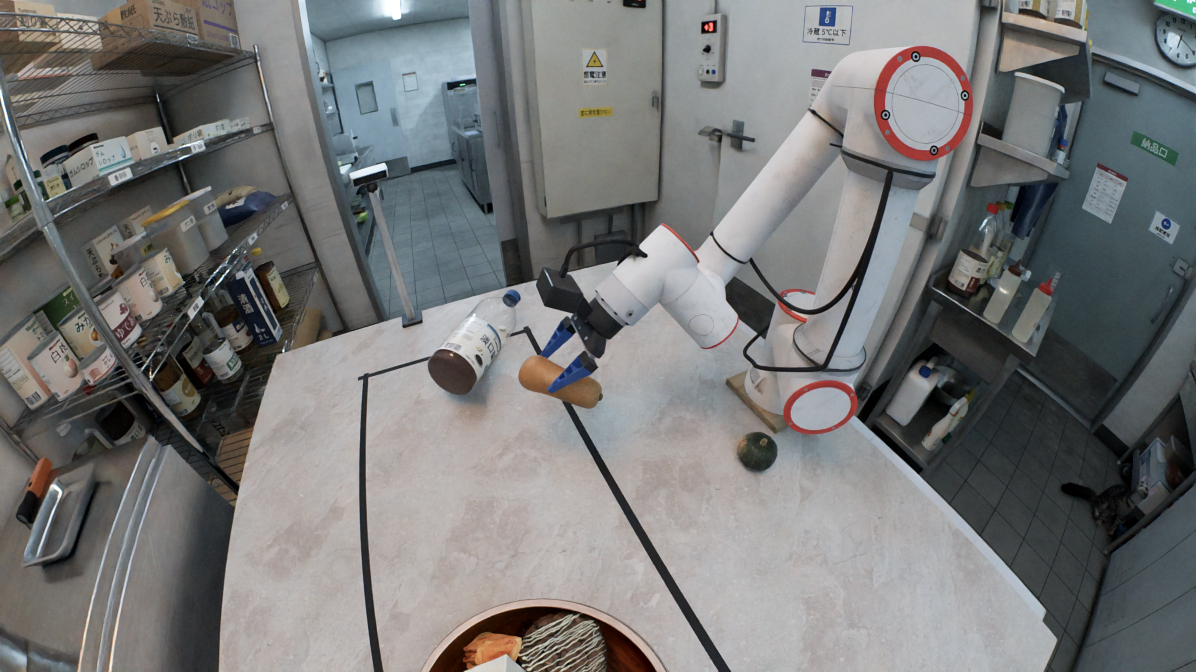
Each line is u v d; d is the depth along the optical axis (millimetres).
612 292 526
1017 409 1424
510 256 2474
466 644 372
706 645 404
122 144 511
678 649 404
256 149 1331
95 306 342
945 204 825
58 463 405
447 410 764
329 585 458
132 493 358
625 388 801
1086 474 981
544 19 1435
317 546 508
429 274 2821
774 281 1539
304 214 1620
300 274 1770
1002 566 379
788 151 465
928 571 418
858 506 537
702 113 1680
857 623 388
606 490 612
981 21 495
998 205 800
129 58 461
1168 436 636
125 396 428
